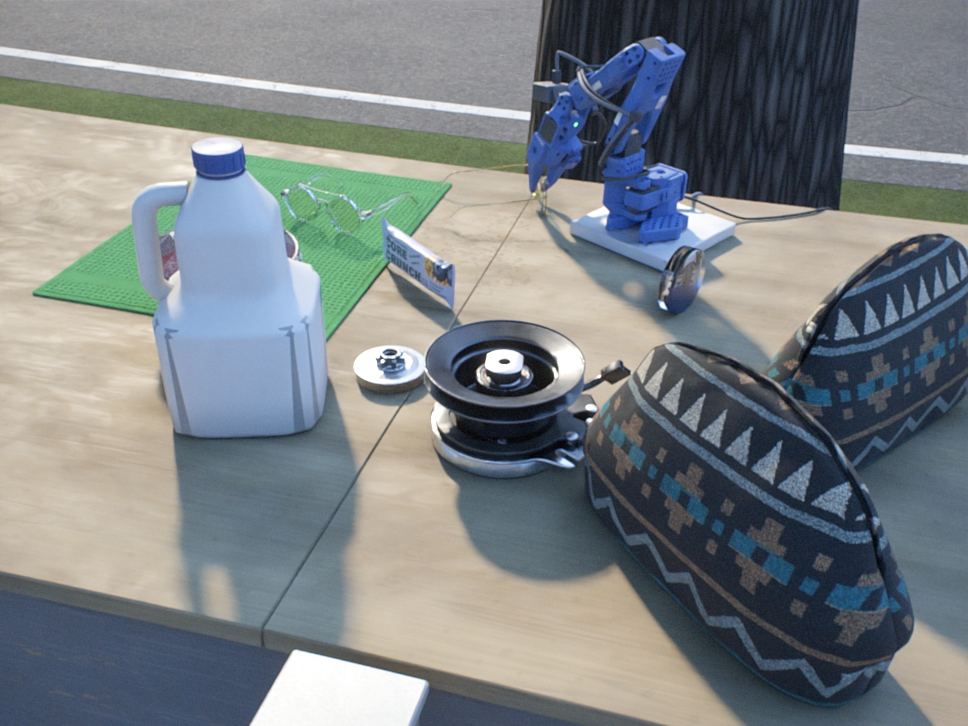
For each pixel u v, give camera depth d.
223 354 0.898
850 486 0.651
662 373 0.769
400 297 1.199
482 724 0.793
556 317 1.166
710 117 2.900
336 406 1.003
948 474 0.933
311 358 0.932
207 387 0.916
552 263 1.284
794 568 0.666
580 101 1.282
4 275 1.220
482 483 0.905
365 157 1.583
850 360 0.860
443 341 0.952
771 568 0.678
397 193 1.458
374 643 0.746
